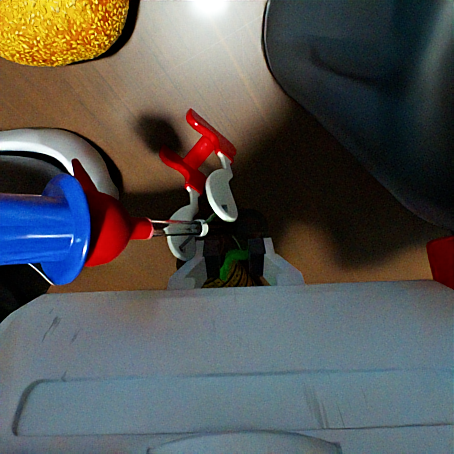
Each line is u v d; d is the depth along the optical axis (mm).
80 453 66
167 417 77
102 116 187
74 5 117
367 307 103
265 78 174
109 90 177
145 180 221
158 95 180
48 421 78
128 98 180
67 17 119
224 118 190
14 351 94
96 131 194
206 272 153
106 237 79
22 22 118
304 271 298
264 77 174
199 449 60
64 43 128
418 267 298
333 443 70
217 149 174
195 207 177
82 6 118
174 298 111
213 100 182
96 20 124
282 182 225
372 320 98
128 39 159
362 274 303
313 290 111
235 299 109
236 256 161
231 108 186
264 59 167
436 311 100
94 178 178
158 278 300
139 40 160
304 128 196
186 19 154
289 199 236
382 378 84
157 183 223
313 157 211
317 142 203
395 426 73
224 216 121
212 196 123
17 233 63
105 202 82
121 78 173
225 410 78
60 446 69
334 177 223
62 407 81
